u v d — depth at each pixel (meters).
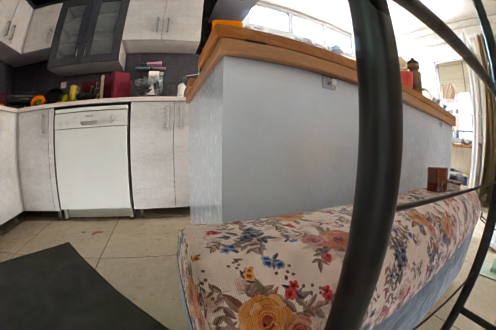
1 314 0.315
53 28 1.156
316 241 0.282
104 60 1.429
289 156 0.527
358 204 0.118
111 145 1.343
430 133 0.814
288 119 0.512
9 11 0.668
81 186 1.296
